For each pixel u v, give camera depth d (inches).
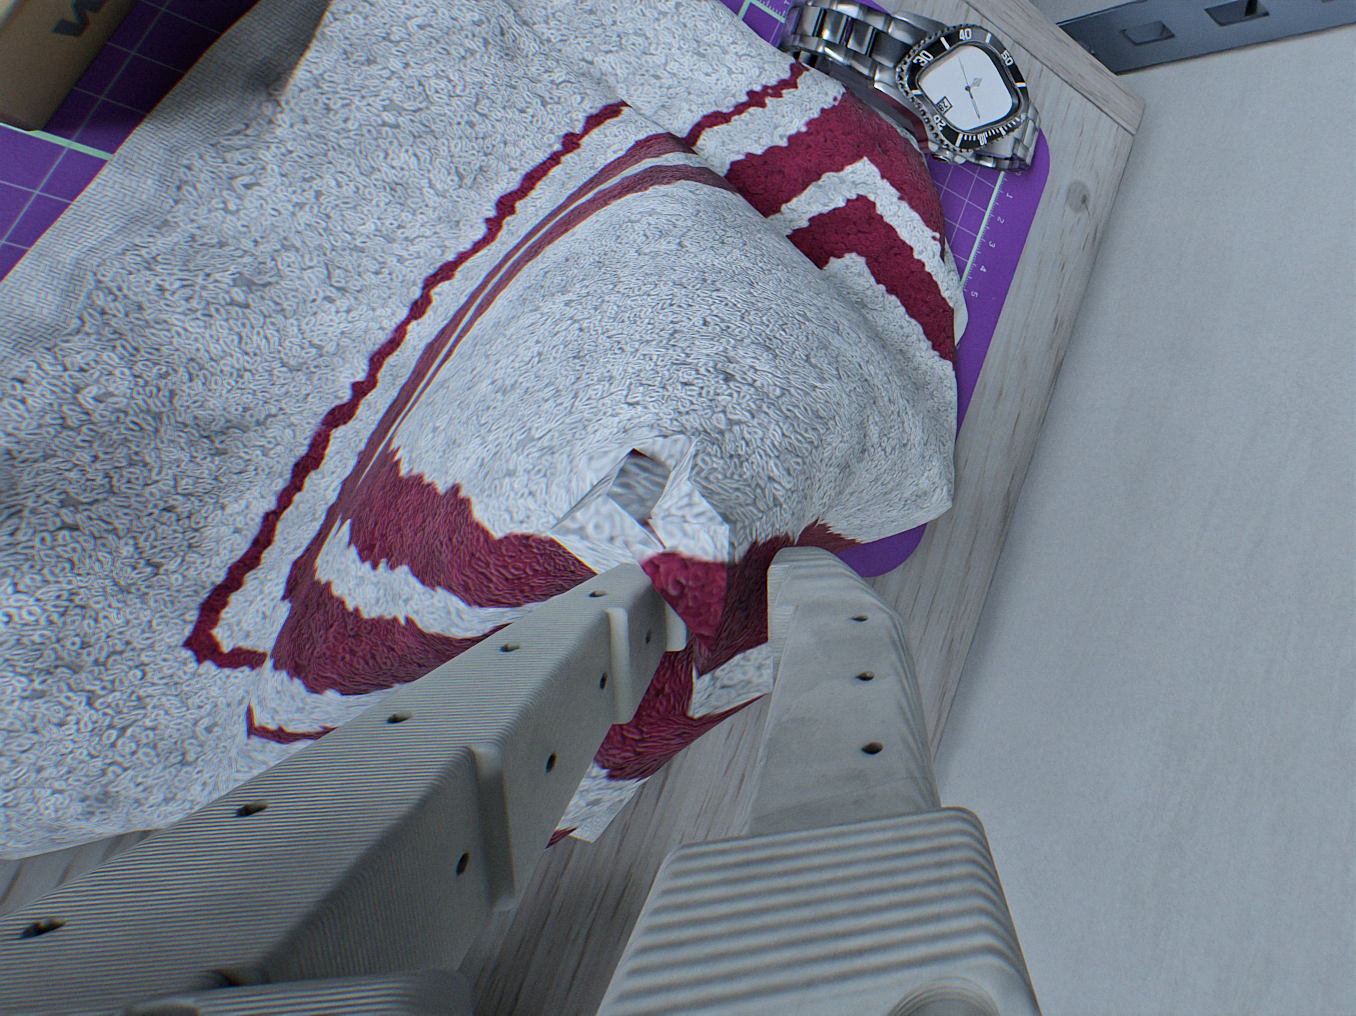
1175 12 13.80
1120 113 14.34
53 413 5.94
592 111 8.04
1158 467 12.09
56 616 5.83
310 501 6.78
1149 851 9.97
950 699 12.20
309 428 6.91
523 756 2.82
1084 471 12.97
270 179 6.74
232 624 6.45
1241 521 10.90
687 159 7.95
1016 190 12.62
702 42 8.52
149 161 6.31
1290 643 9.86
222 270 6.64
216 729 6.25
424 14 7.18
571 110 7.94
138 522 6.22
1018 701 12.06
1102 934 9.94
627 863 9.17
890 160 9.95
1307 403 10.95
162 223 6.40
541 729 2.93
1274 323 11.78
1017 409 12.92
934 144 9.77
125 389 6.24
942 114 9.69
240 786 2.42
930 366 10.28
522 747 2.81
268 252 6.80
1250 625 10.26
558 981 8.73
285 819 2.32
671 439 4.06
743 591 3.87
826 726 2.89
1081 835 10.61
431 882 2.48
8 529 5.70
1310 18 12.97
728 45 8.63
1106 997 9.62
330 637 5.12
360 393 7.05
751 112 8.94
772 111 9.03
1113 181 14.27
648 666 3.70
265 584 6.58
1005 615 12.86
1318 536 10.15
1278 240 12.31
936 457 7.50
